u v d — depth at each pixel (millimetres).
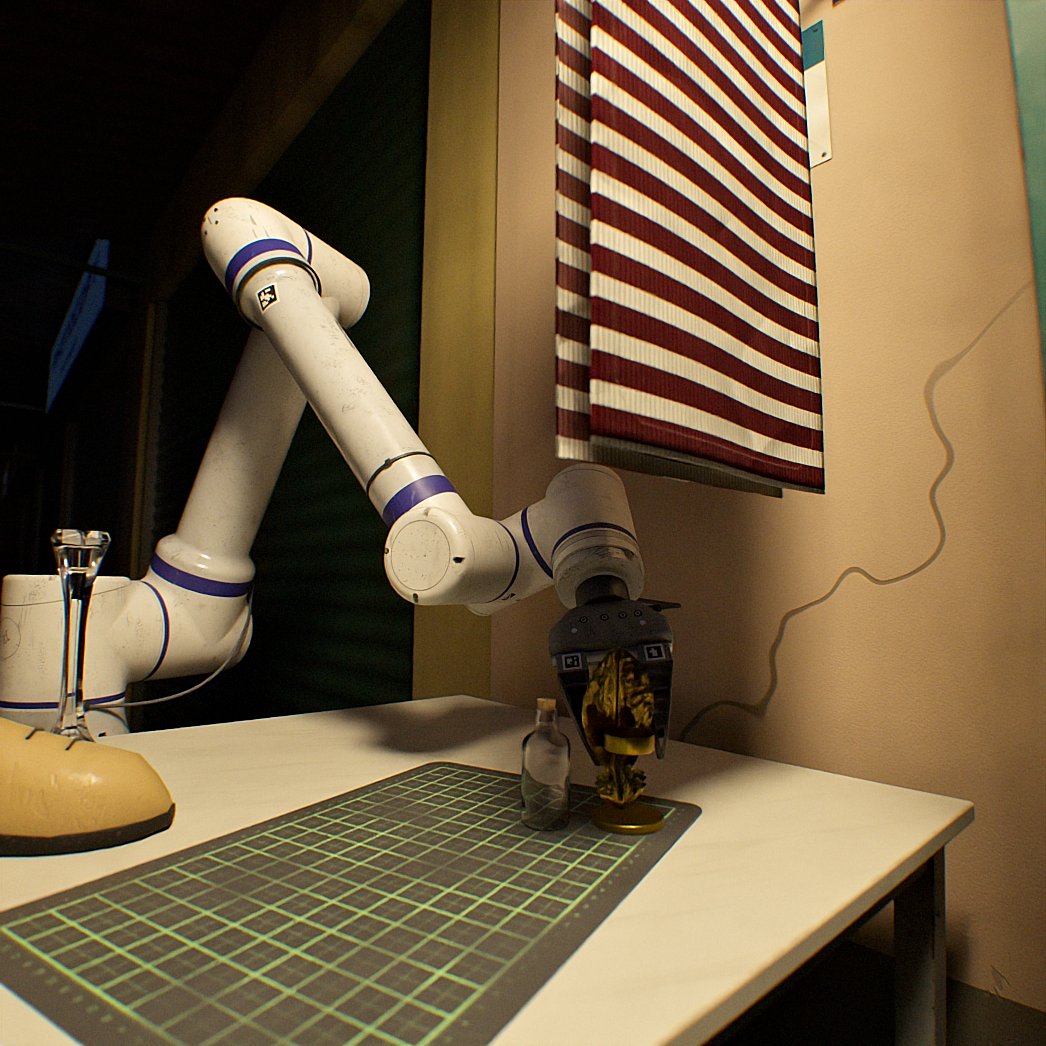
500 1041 275
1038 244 323
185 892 400
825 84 823
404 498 699
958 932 656
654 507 992
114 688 904
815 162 829
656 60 454
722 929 369
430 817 544
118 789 480
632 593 716
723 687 883
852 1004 727
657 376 427
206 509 1009
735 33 538
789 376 561
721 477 559
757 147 551
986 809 647
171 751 750
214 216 851
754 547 863
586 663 620
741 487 577
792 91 604
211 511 1009
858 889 418
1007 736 639
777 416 544
